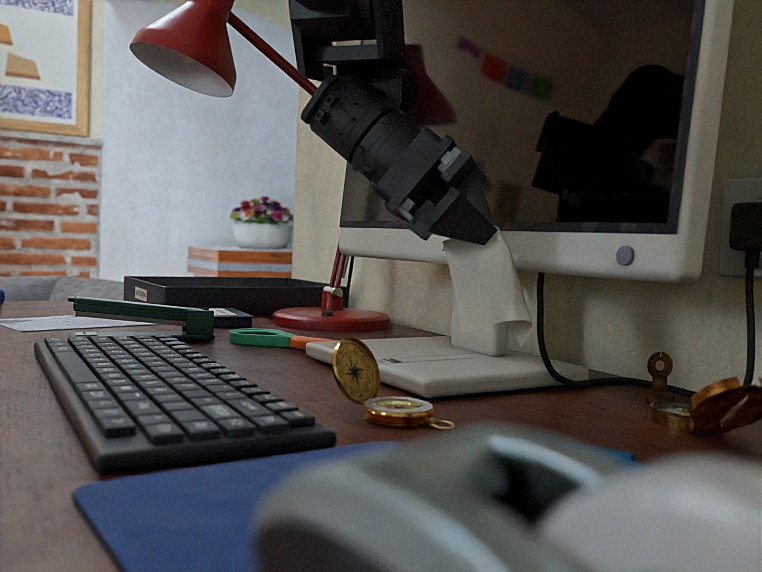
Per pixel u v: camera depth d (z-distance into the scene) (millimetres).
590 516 123
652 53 554
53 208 3286
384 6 562
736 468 121
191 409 462
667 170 533
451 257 602
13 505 337
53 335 859
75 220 3338
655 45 552
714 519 109
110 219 3416
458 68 755
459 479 157
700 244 533
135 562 276
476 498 131
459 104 748
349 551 133
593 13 607
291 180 3848
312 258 1406
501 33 703
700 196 529
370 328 1020
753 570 106
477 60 730
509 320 561
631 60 570
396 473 138
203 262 3327
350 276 1225
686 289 693
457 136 746
